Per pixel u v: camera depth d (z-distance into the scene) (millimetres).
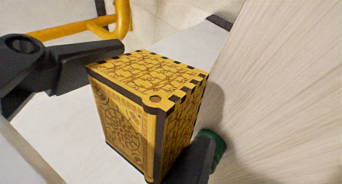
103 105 80
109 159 296
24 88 63
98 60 78
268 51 83
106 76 65
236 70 102
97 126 332
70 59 61
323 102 79
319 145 93
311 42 70
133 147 81
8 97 59
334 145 87
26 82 60
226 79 111
